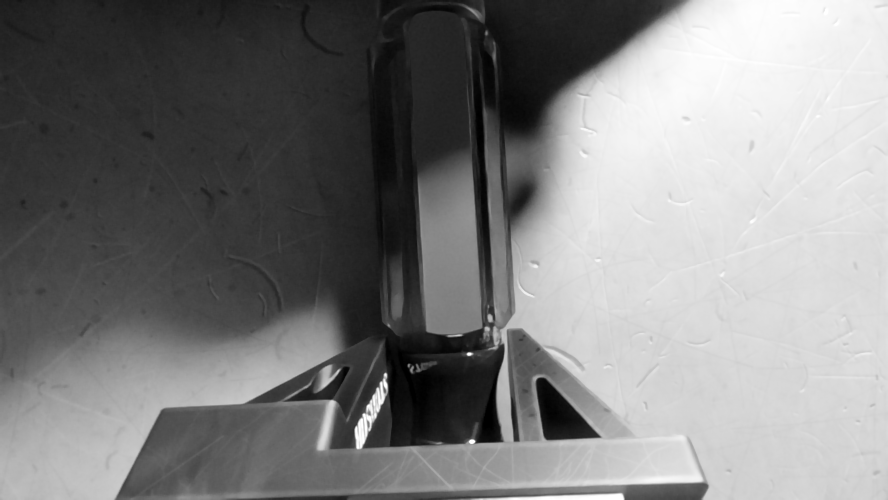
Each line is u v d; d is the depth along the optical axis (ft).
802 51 0.524
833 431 0.505
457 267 0.376
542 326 0.486
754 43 0.520
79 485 0.444
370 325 0.472
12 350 0.445
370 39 0.487
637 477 0.226
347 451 0.248
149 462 0.253
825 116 0.522
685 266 0.501
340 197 0.476
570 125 0.499
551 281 0.489
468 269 0.376
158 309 0.457
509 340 0.406
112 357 0.452
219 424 0.266
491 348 0.393
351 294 0.472
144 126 0.465
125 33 0.468
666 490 0.228
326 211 0.474
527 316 0.485
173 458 0.253
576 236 0.493
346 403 0.309
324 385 0.355
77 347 0.450
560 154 0.496
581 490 0.228
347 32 0.485
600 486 0.226
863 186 0.522
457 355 0.378
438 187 0.376
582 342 0.488
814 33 0.526
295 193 0.473
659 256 0.499
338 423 0.271
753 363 0.502
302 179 0.474
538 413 0.348
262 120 0.474
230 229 0.466
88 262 0.454
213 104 0.471
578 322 0.489
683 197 0.505
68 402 0.447
